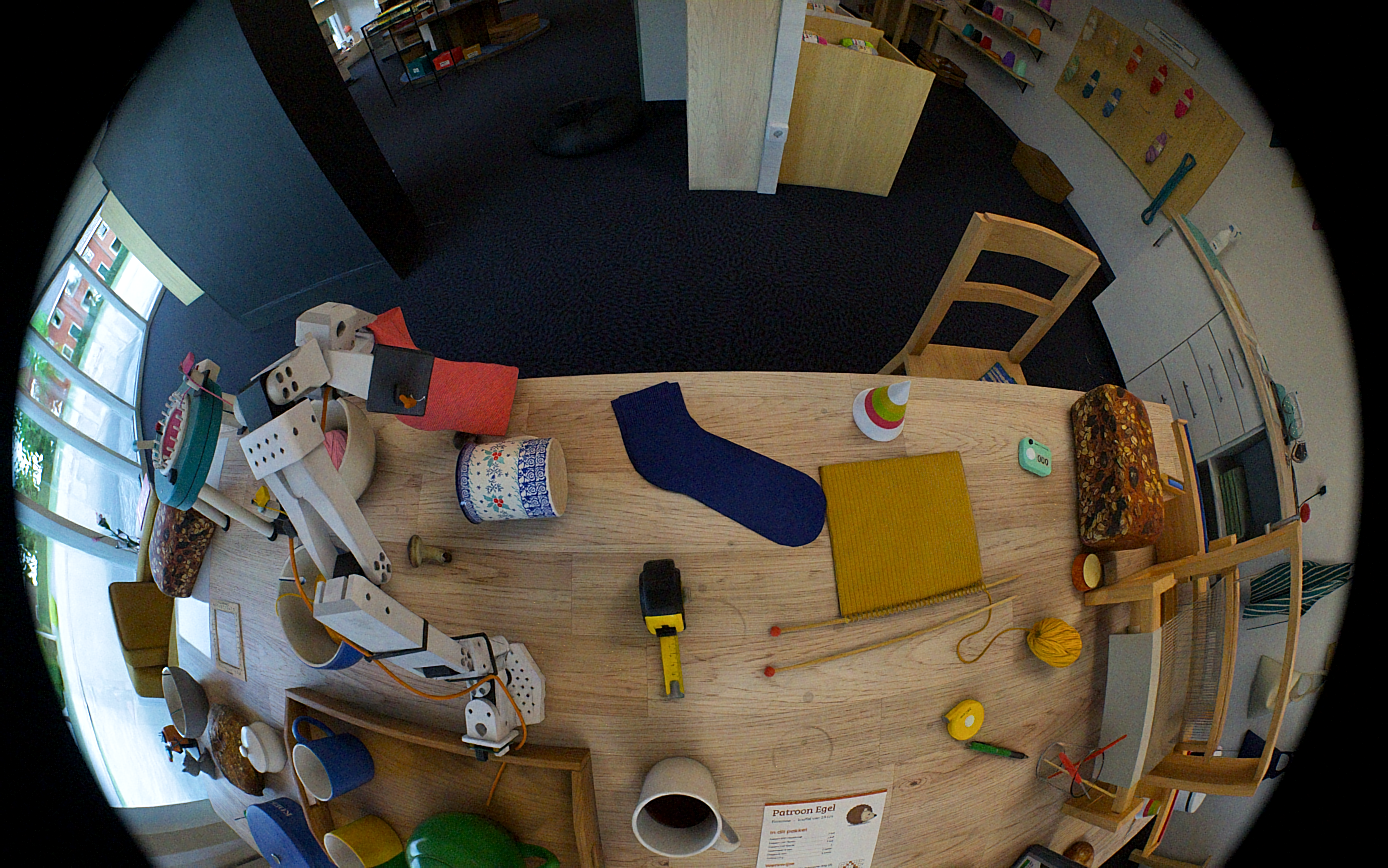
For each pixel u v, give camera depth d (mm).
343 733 348
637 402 498
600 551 450
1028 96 1669
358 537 211
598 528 458
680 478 470
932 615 422
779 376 512
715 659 415
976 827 321
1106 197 1394
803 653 415
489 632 420
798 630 423
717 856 337
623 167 1709
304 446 174
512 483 389
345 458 383
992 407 502
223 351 1508
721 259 1505
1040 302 677
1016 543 443
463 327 1430
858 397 500
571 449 485
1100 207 1485
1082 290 1561
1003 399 506
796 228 1567
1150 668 257
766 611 430
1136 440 358
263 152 632
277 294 1347
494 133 1907
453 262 1544
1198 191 589
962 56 2161
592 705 398
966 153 1903
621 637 422
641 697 402
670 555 449
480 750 314
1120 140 1021
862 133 1338
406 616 238
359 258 1326
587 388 509
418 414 242
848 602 425
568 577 441
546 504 399
